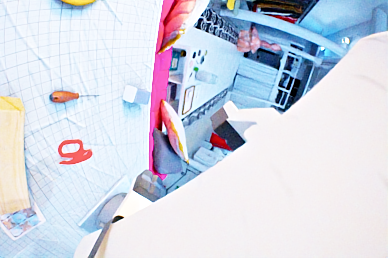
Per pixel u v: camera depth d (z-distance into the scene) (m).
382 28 1.152
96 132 0.409
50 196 0.284
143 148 0.690
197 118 4.438
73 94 0.283
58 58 0.227
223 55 4.504
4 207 0.102
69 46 0.239
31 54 0.165
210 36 3.089
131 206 0.086
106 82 0.382
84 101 0.336
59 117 0.279
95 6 0.244
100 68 0.345
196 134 4.984
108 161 0.496
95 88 0.355
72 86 0.288
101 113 0.405
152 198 0.095
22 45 0.138
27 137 0.206
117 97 0.443
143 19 0.396
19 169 0.145
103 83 0.373
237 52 6.231
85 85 0.322
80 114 0.337
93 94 0.356
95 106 0.376
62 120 0.290
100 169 0.467
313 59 5.189
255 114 0.054
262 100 7.386
